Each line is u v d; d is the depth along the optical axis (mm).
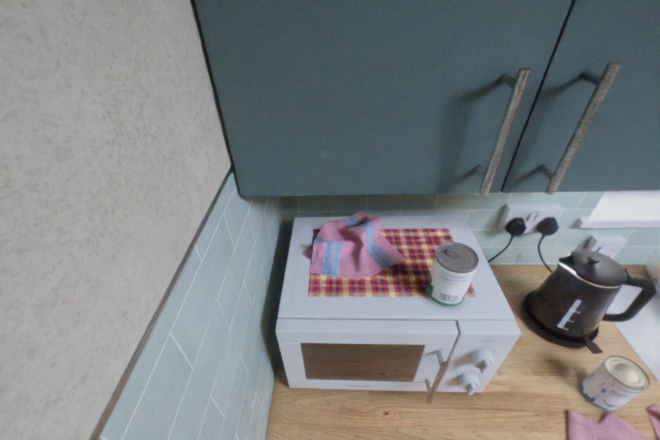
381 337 604
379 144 457
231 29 374
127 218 254
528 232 923
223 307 462
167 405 308
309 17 362
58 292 190
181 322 338
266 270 736
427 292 644
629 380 649
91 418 215
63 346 193
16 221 166
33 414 174
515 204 894
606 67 345
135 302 263
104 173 229
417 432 694
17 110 167
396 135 447
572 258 815
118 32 244
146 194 280
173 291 323
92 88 218
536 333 857
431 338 597
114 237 239
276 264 853
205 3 359
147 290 280
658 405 704
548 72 384
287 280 703
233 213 510
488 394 745
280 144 466
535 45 366
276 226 857
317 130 449
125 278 251
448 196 895
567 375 767
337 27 367
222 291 459
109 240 234
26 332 171
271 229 794
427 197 901
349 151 467
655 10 339
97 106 222
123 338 248
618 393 659
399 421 713
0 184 158
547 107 410
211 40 383
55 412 188
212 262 424
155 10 294
